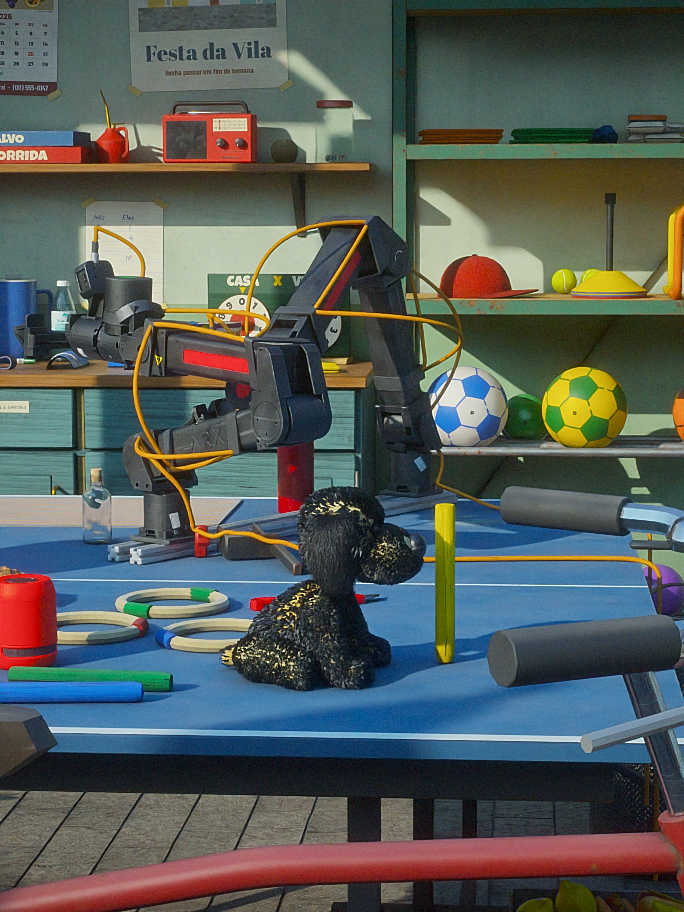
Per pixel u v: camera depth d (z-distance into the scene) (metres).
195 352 2.724
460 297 5.431
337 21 5.702
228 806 4.397
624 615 2.410
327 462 5.297
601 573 2.684
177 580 2.642
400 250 3.121
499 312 5.316
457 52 5.686
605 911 3.129
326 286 3.000
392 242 3.101
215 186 5.780
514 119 5.694
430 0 5.242
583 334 5.744
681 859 1.439
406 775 1.953
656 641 1.175
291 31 5.715
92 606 2.472
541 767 1.942
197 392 5.304
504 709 1.964
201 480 5.325
